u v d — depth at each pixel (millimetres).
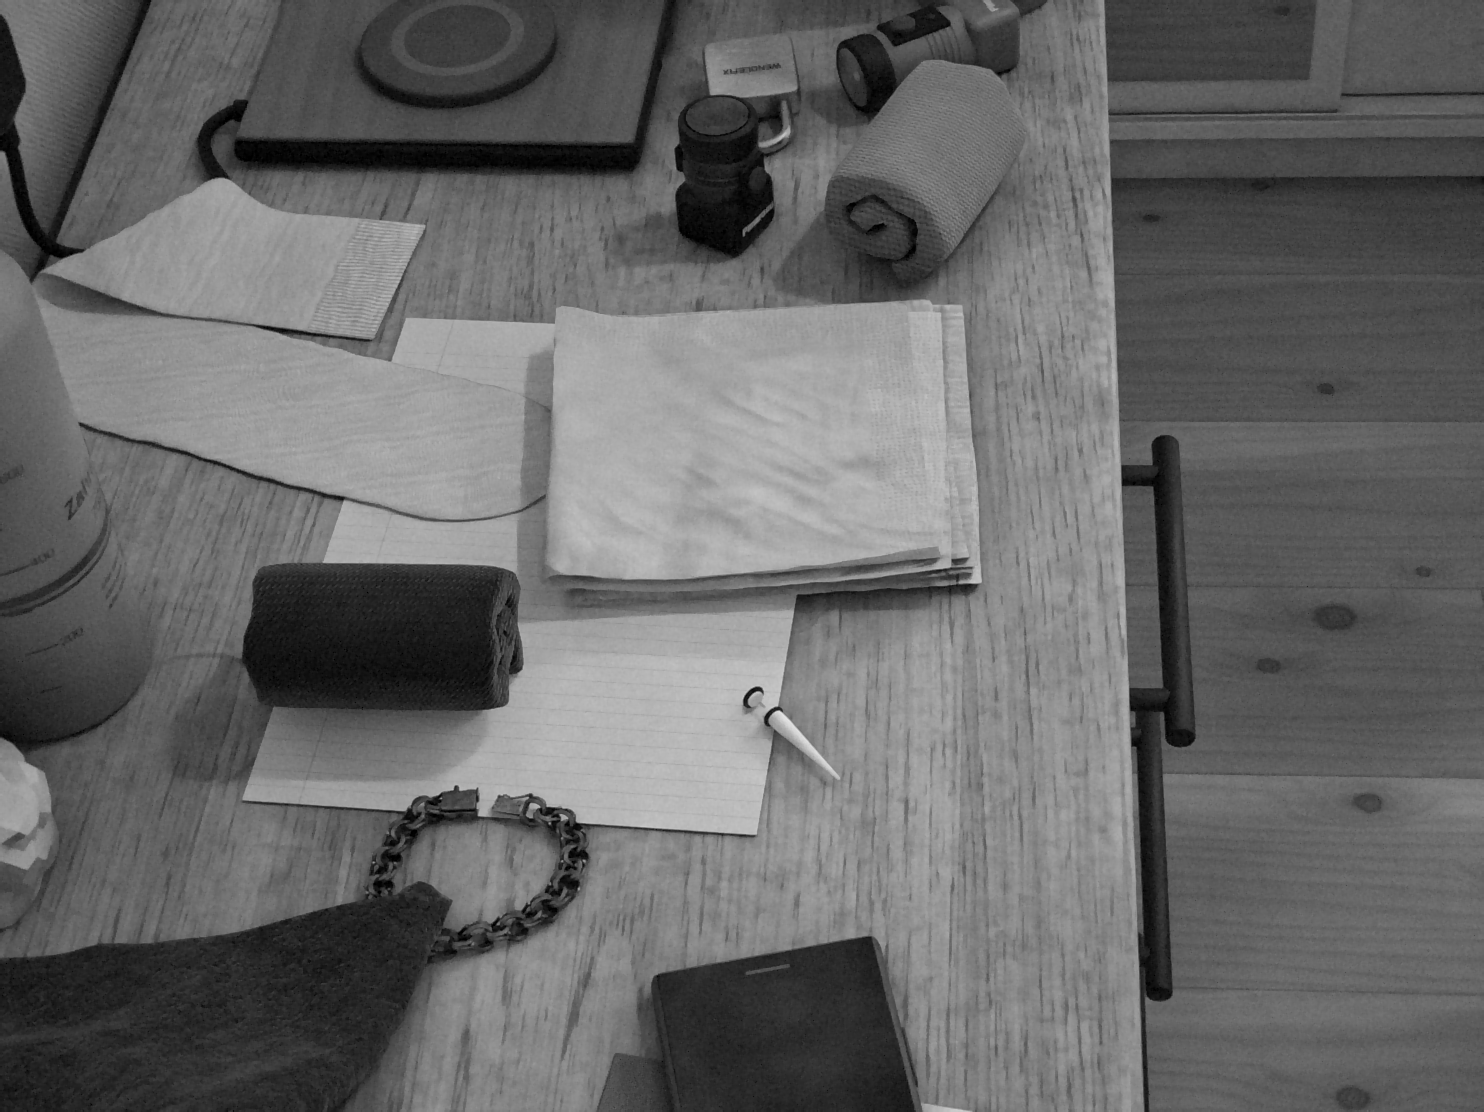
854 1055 800
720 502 966
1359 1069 1777
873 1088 791
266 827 892
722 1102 791
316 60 1176
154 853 887
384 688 885
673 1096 796
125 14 1274
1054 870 857
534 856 875
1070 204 1095
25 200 1081
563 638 942
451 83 1145
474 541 979
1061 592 943
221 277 1092
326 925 845
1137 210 2429
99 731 927
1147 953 1167
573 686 925
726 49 1153
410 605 884
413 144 1133
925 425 990
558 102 1142
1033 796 879
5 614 876
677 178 1125
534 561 969
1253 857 1906
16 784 865
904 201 1028
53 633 890
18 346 820
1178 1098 1771
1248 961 1844
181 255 1090
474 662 876
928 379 1008
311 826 891
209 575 977
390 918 840
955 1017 820
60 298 1088
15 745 925
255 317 1074
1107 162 1114
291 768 908
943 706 909
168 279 1085
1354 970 1833
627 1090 808
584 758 902
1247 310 2322
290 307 1077
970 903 850
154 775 911
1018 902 849
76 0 1207
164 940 861
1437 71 2372
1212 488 2171
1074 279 1062
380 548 979
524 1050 822
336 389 1041
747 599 949
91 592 894
